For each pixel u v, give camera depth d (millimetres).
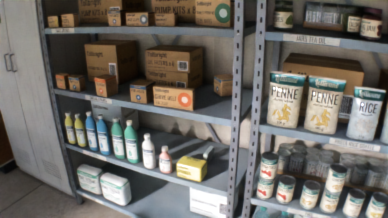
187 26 1133
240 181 1381
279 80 1041
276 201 1216
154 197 1845
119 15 1240
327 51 1297
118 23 1258
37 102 1777
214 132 1756
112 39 1861
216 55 1573
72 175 1855
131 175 2084
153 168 1495
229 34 1033
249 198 1248
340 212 1108
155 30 1167
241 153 1624
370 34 820
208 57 1599
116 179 1717
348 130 976
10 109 2004
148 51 1489
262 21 958
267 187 1206
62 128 1726
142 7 1589
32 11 1503
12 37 1682
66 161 1824
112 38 1858
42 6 1435
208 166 1507
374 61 1204
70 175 1865
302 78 1005
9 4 1590
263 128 1103
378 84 1171
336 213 1106
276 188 1305
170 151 1662
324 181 1314
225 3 1067
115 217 1841
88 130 1614
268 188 1208
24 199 1961
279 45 1359
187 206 1758
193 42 1607
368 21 813
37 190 2078
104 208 1924
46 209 1876
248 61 1502
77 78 1513
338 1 1191
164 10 1327
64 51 1744
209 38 1555
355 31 930
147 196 1854
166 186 1959
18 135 2081
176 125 1869
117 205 1762
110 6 1471
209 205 1628
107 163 2237
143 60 1807
